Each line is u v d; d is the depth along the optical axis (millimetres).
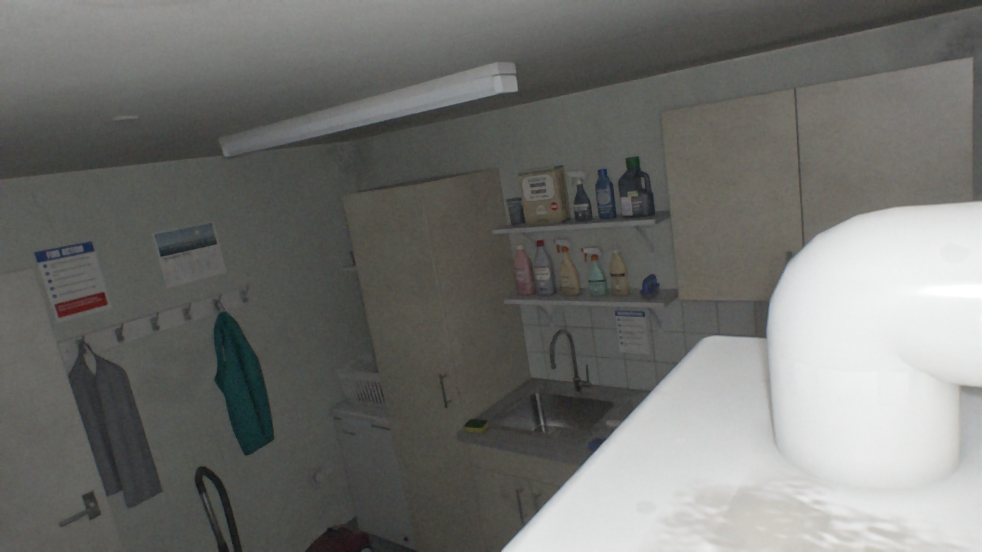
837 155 1914
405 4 751
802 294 344
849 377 329
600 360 3001
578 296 2808
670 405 477
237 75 1029
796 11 1346
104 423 2568
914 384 320
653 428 445
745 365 528
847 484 344
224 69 962
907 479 332
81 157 1977
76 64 780
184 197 2877
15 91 876
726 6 1137
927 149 1777
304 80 1191
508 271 3127
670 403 480
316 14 730
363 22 807
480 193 2943
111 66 821
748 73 2285
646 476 385
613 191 2623
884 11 1603
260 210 3194
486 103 2482
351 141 3640
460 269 2820
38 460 2255
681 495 360
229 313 3054
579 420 2965
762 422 428
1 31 604
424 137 3298
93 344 2552
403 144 3401
